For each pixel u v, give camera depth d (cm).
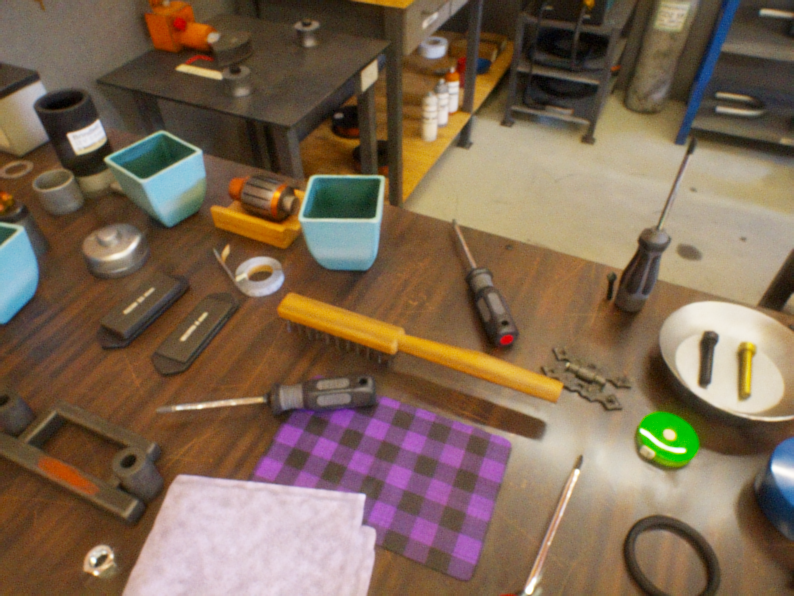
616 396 54.4
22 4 126.0
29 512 47.7
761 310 61.8
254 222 70.0
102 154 77.7
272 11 182.9
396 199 207.0
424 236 72.0
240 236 72.9
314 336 60.7
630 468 49.2
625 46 283.9
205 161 85.7
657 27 258.4
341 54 151.6
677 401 53.9
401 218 74.7
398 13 162.2
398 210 76.0
